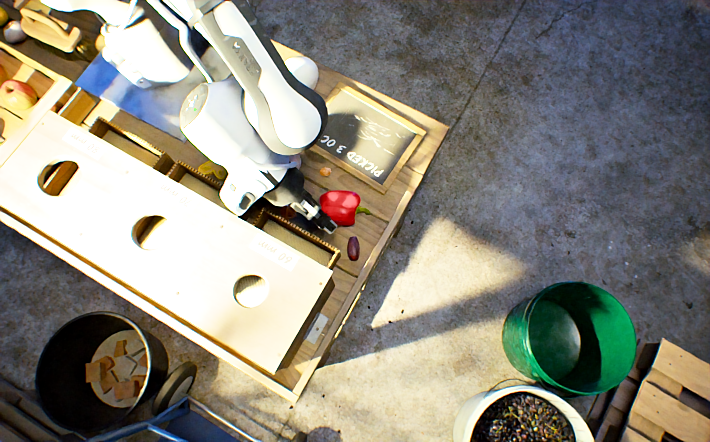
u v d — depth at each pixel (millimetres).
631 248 1817
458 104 1995
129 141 1067
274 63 591
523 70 2038
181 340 1738
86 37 1165
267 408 1670
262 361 804
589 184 1891
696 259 1803
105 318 1549
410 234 1841
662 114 1975
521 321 1467
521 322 1464
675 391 1435
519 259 1809
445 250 1822
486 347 1721
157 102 1098
